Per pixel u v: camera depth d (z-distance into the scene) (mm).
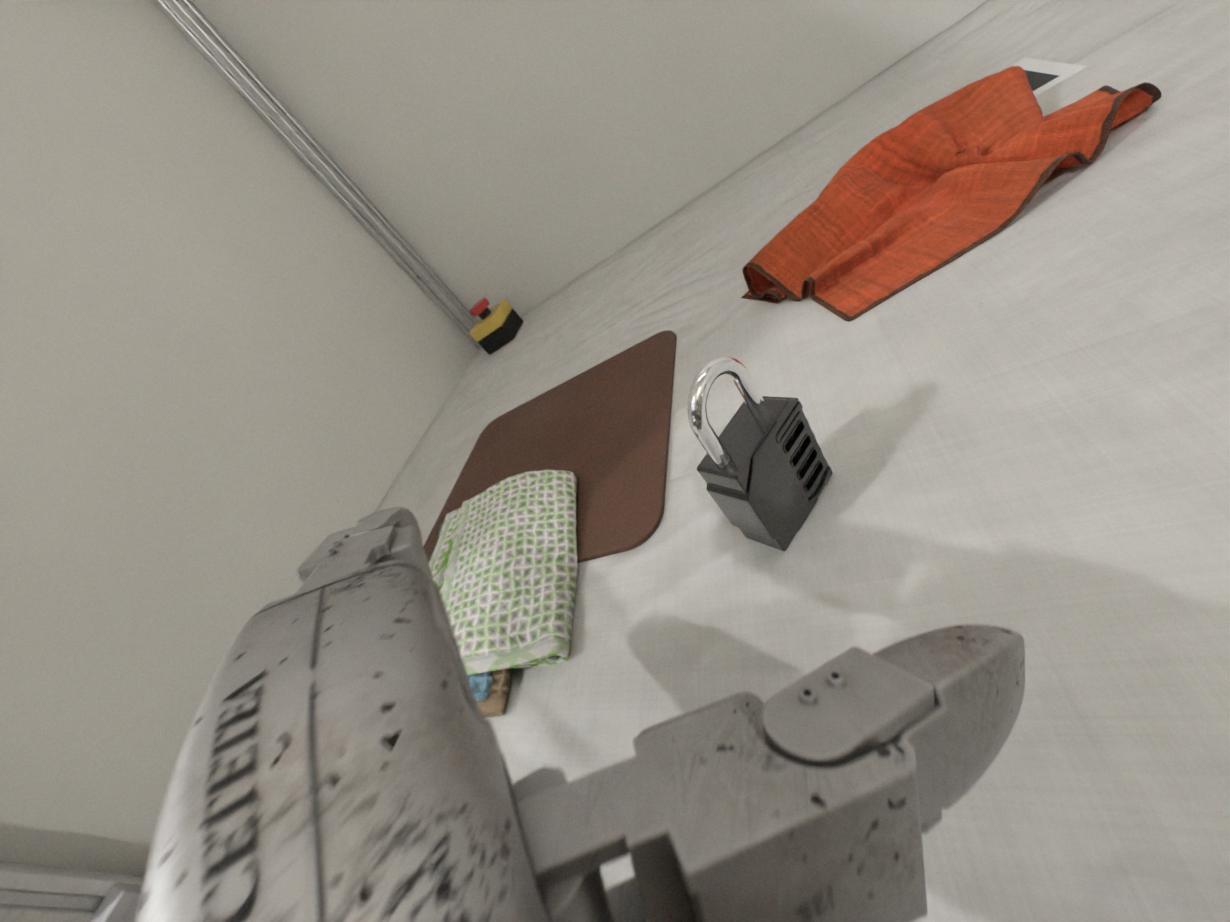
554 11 566
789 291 350
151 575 434
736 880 54
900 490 202
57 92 487
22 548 375
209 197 585
